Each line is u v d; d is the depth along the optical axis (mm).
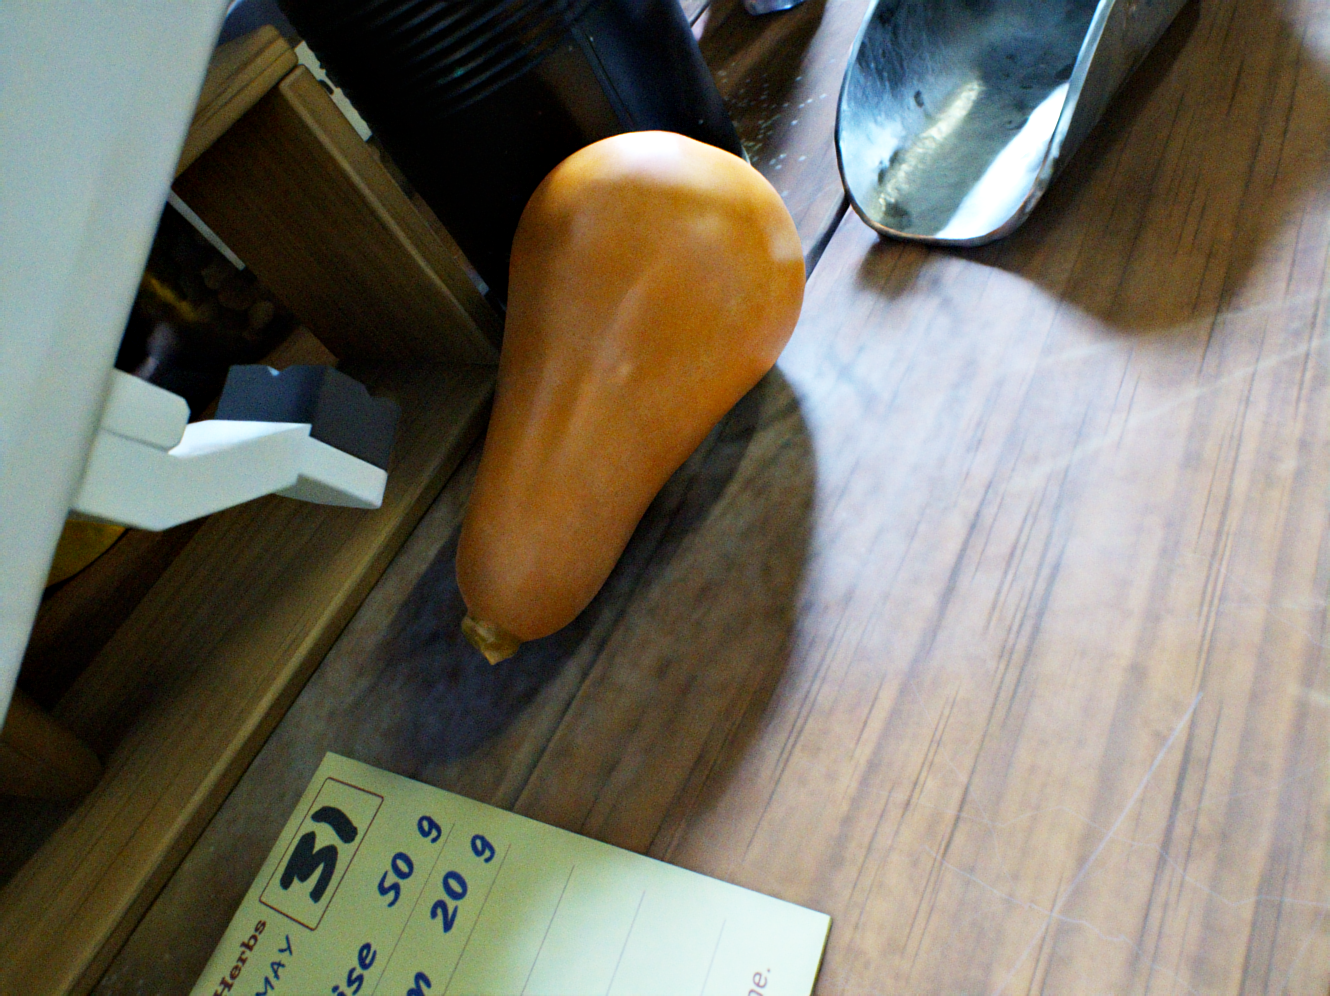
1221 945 108
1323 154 177
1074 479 158
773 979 129
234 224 267
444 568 227
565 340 173
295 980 168
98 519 83
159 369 434
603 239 169
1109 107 218
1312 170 176
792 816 144
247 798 208
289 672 219
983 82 240
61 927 199
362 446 112
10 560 66
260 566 256
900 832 134
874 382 197
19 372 65
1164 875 115
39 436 67
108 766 229
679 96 240
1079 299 184
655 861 149
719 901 140
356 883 176
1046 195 208
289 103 200
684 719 165
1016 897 122
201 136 185
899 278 215
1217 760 121
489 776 179
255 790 209
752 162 284
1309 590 128
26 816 233
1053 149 184
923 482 173
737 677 166
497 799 174
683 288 169
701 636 175
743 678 165
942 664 148
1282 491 139
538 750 179
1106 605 141
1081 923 116
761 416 207
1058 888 120
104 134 69
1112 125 213
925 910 126
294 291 287
